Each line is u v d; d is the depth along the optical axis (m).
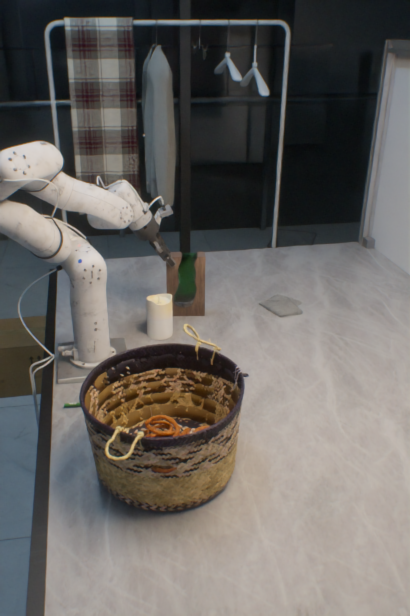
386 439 1.331
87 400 1.191
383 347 1.694
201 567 1.026
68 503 1.159
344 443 1.319
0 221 1.329
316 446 1.310
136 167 2.601
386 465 1.255
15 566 1.984
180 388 1.357
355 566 1.027
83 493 1.183
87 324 1.519
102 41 2.357
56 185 1.457
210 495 1.150
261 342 1.720
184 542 1.074
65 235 1.421
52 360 1.637
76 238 1.540
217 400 1.316
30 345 2.749
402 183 2.155
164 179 2.372
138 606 0.959
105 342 1.570
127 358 1.297
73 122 2.475
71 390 1.503
